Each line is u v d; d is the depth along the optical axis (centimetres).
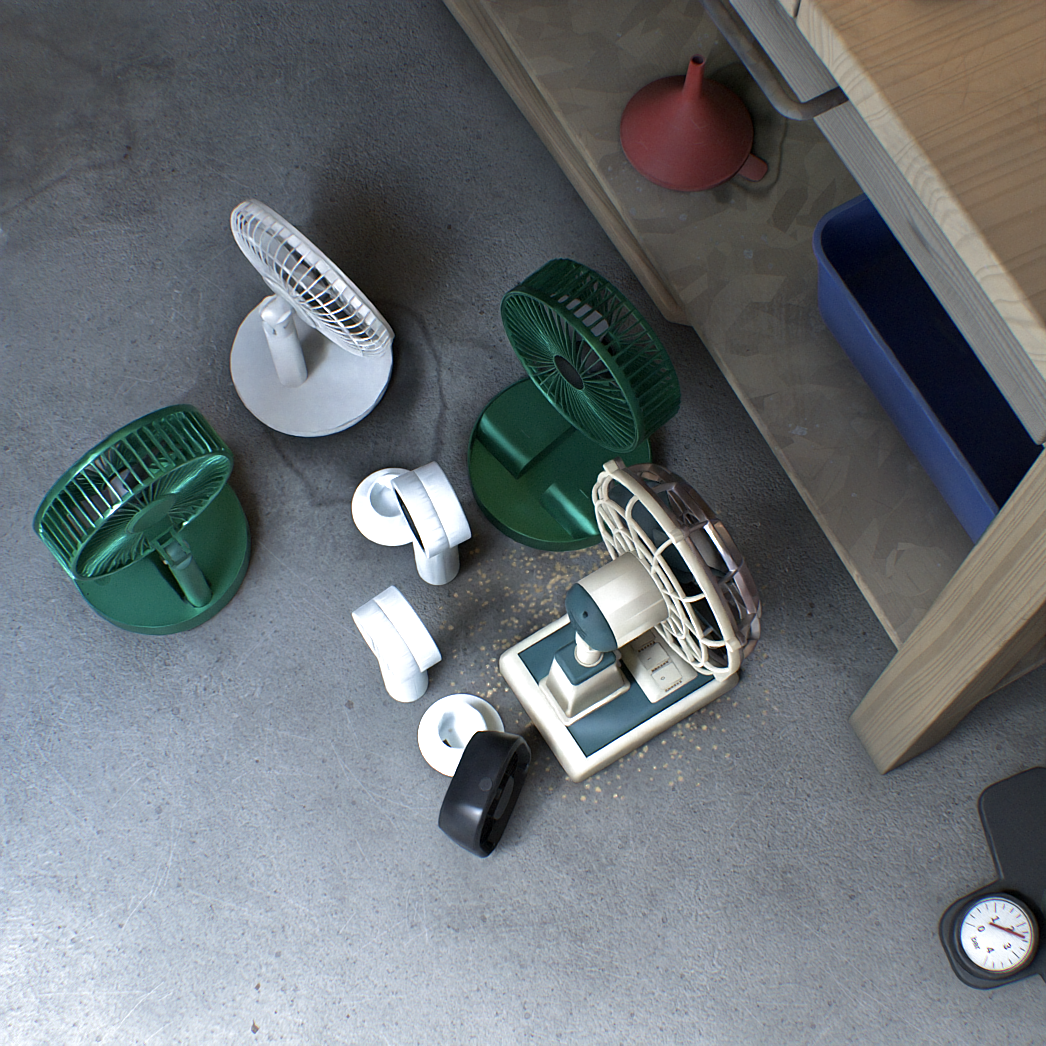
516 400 180.7
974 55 98.8
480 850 164.3
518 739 164.7
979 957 164.7
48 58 195.4
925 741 164.1
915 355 163.8
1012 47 99.0
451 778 172.6
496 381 184.4
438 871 170.0
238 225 165.2
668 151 166.6
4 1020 165.5
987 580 126.0
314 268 167.8
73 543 151.4
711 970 167.4
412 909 169.0
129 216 189.7
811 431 161.9
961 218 96.3
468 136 192.6
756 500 180.9
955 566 158.4
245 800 171.8
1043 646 156.3
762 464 182.0
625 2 174.9
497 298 187.1
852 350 161.3
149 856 170.2
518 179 191.1
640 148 168.0
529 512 179.8
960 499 155.5
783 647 176.5
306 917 168.7
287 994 166.5
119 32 196.4
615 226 186.1
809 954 167.9
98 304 186.7
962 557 158.6
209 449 153.7
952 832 171.3
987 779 172.8
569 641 171.9
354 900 169.2
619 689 170.0
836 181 169.3
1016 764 173.2
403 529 179.2
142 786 172.1
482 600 177.7
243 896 169.2
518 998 166.6
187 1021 165.7
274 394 181.6
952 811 171.9
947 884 169.8
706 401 183.9
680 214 168.1
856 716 170.8
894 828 171.4
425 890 169.5
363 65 195.1
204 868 169.9
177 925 168.3
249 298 187.0
